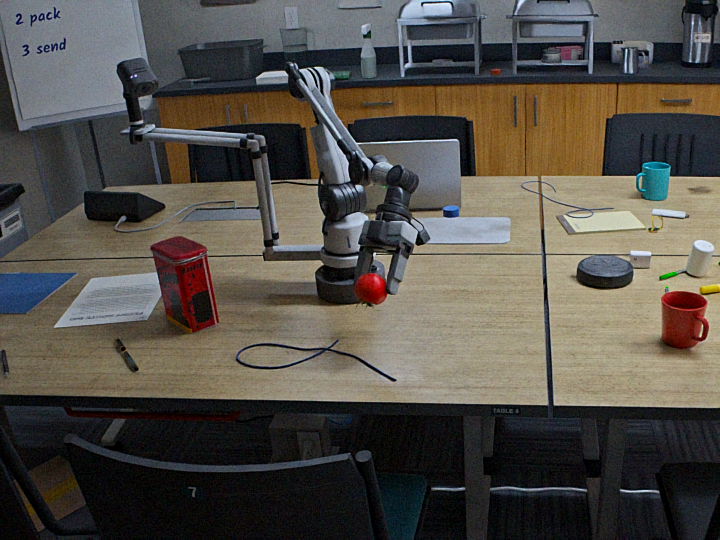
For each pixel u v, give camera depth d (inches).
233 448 99.37
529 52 154.11
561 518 85.29
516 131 143.86
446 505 88.06
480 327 61.92
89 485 42.14
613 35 151.28
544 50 142.56
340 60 158.46
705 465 62.58
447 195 86.11
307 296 68.55
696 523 56.63
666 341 58.05
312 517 40.17
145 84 59.29
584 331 60.63
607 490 68.85
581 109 140.57
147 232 86.13
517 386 53.92
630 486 89.51
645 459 93.83
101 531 44.71
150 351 60.81
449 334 61.09
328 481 39.09
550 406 104.95
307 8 154.20
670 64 147.20
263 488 38.80
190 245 61.79
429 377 55.47
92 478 41.47
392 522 58.30
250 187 99.40
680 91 137.00
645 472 91.63
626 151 108.04
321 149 63.14
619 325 61.30
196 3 155.35
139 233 86.00
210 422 104.89
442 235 79.96
